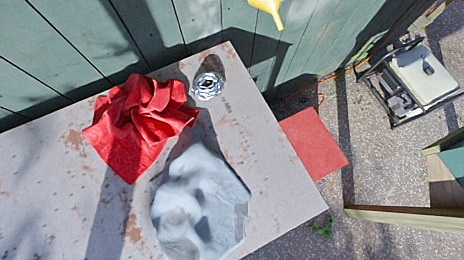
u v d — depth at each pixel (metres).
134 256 0.564
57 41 0.579
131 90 0.624
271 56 1.183
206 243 0.554
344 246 1.534
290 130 1.351
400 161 1.715
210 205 0.598
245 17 0.826
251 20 0.856
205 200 0.596
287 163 0.639
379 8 1.272
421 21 2.006
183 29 0.740
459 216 0.794
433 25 2.106
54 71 0.654
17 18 0.492
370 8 1.220
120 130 0.617
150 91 0.639
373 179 1.672
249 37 0.945
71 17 0.542
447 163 0.819
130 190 0.612
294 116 1.378
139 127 0.622
